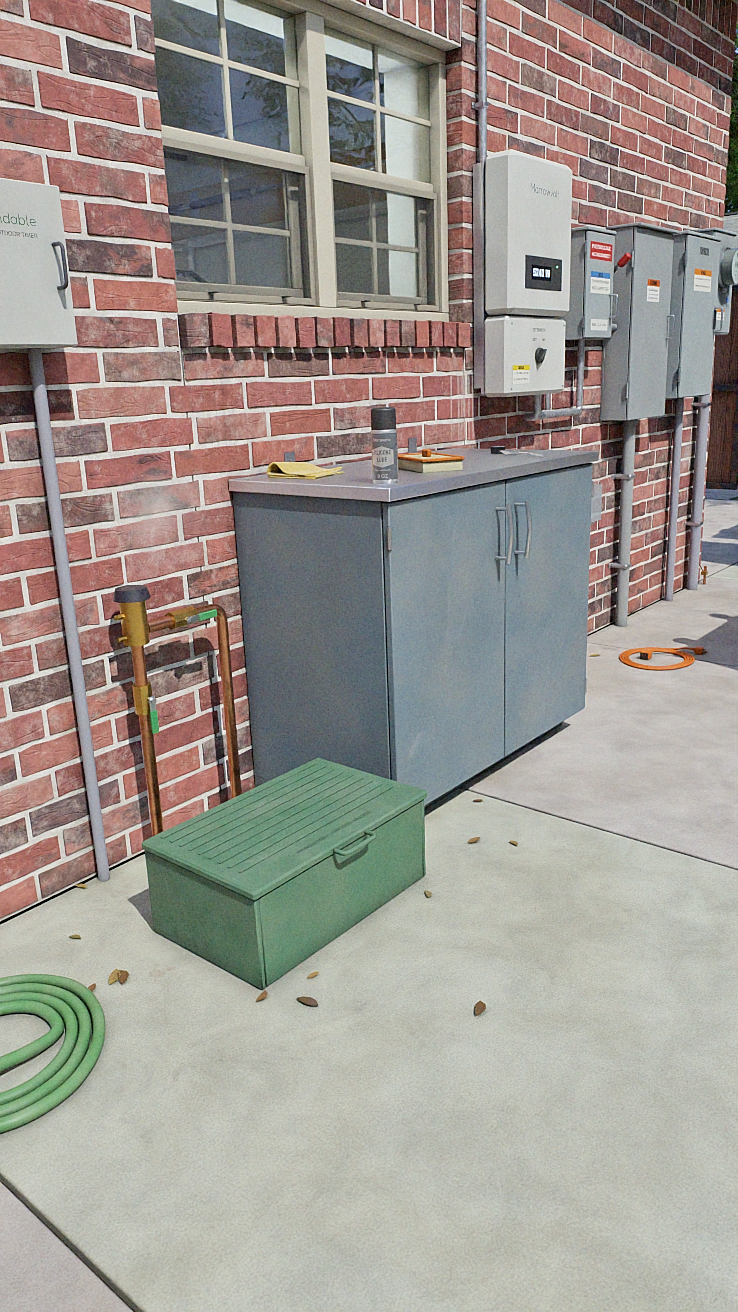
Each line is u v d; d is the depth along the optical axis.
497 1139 1.430
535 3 3.091
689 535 4.889
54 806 2.131
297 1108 1.506
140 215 2.063
